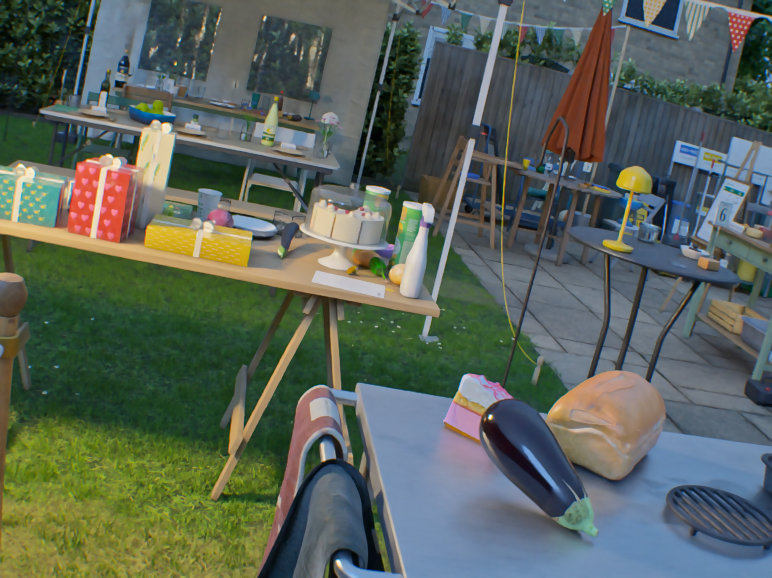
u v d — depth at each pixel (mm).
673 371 5541
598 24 8078
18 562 2164
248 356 4126
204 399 3527
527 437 1166
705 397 5124
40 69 10265
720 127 11114
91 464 2795
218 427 3290
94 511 2527
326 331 3252
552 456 1153
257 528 2675
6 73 10331
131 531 2478
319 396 1404
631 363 5508
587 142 8146
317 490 1132
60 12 10117
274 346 4344
